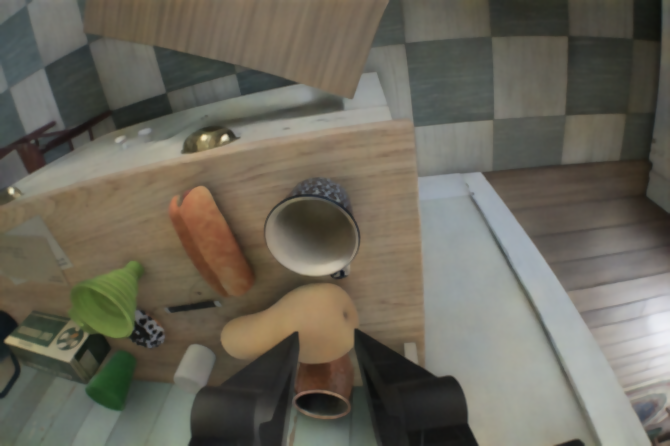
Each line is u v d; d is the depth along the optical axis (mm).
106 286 360
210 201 363
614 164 1205
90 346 516
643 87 1026
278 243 328
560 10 932
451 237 959
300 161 362
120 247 439
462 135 1207
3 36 984
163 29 427
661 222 1336
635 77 1012
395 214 391
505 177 1277
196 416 84
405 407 88
